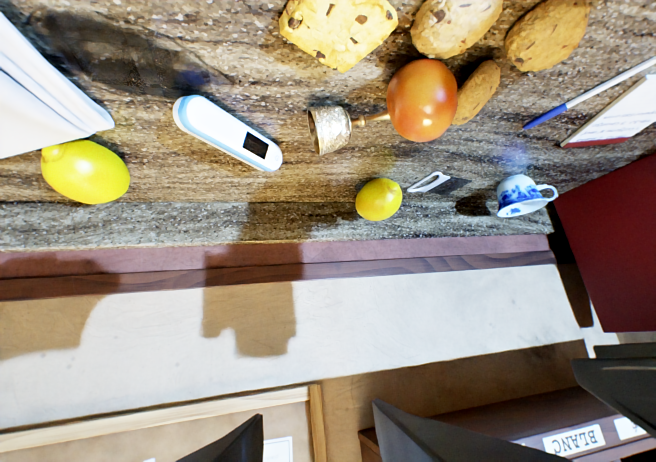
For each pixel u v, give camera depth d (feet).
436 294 2.167
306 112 1.246
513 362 2.127
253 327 1.810
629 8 0.959
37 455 1.368
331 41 0.885
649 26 1.031
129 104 1.106
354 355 1.891
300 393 1.681
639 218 2.005
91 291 1.659
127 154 1.379
